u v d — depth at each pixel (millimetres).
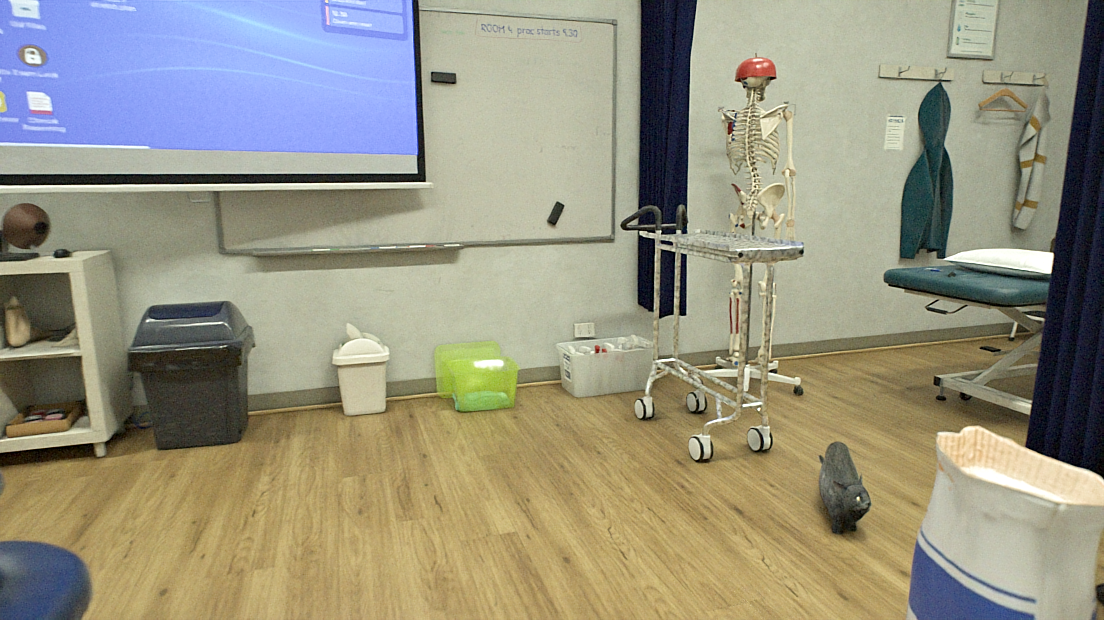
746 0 3839
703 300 4103
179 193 3131
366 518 2342
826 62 4073
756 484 2580
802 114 4086
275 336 3375
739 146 3701
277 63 2944
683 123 3435
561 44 3543
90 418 2817
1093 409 1517
